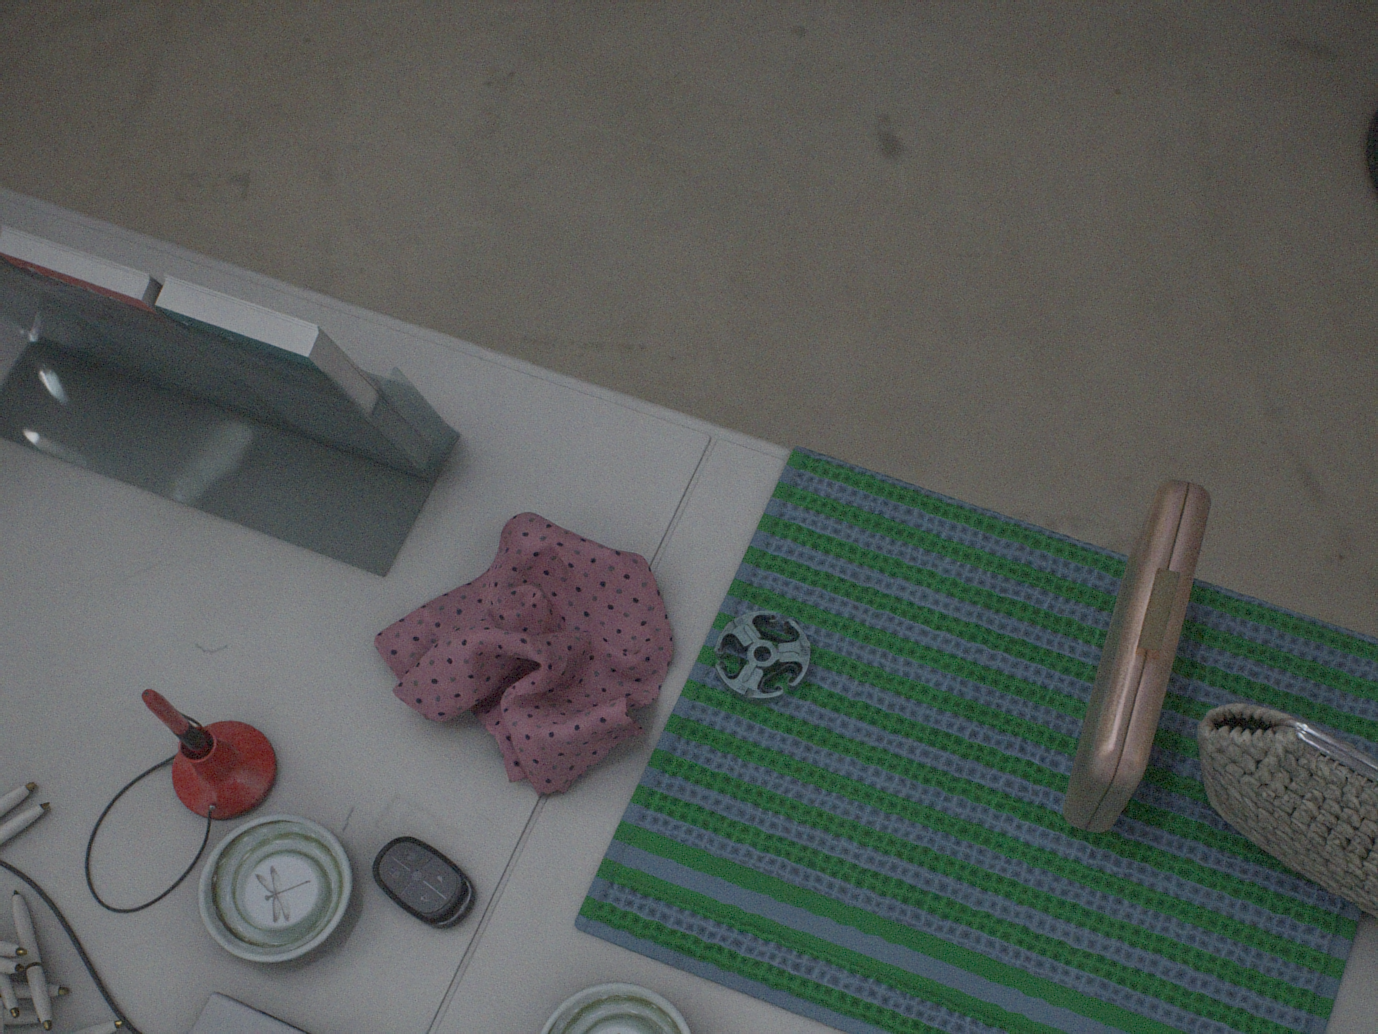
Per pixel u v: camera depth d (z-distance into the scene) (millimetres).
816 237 2071
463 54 2199
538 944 1027
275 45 2222
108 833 1068
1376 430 1937
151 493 1151
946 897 1020
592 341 2038
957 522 1105
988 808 1037
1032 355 1996
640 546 1116
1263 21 2145
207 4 2253
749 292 2049
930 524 1106
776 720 1065
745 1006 1007
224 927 1025
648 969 1018
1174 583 933
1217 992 991
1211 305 2006
